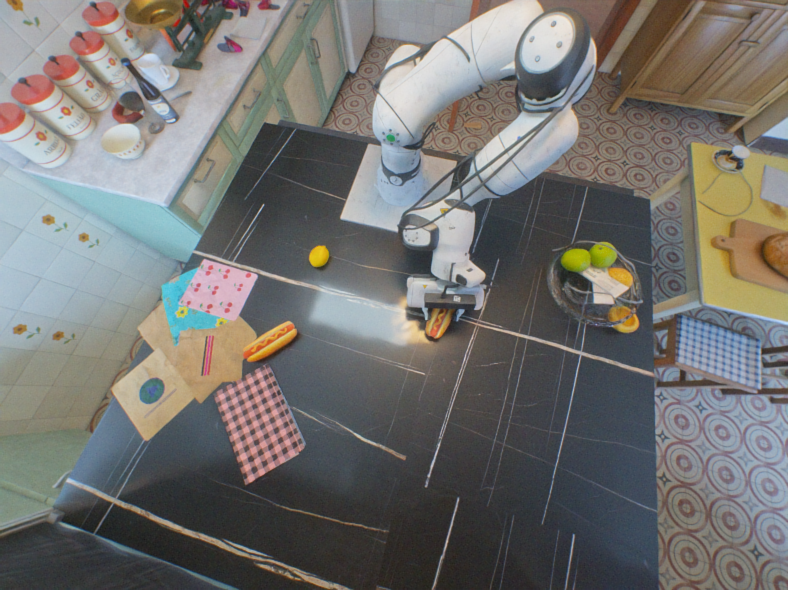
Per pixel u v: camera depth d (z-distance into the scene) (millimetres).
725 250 1093
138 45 1278
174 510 717
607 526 692
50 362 1387
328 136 1109
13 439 1243
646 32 2065
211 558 684
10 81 1061
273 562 680
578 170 2159
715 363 1258
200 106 1224
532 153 528
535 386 799
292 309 883
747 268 1048
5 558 583
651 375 804
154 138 1169
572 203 993
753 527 1430
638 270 908
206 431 775
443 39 582
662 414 1604
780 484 1487
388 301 887
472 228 677
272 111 1590
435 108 639
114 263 1561
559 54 432
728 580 1365
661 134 2260
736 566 1381
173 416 787
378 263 930
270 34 1395
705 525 1436
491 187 591
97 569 621
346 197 1015
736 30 1738
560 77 449
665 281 1860
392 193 950
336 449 756
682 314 1337
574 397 788
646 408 776
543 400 787
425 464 741
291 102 1740
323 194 1021
